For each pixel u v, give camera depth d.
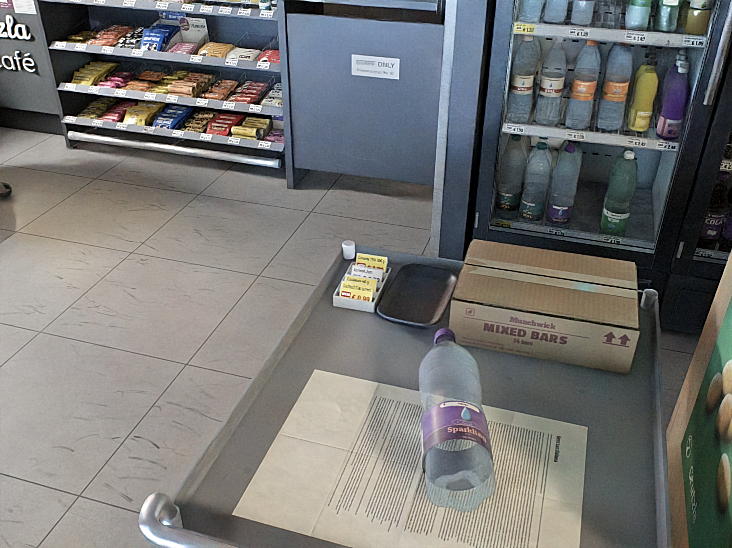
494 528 0.887
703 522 1.020
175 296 2.826
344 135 3.409
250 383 1.079
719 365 1.083
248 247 3.152
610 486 0.944
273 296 2.830
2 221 3.342
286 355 1.171
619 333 1.101
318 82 3.310
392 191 3.633
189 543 0.764
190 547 0.762
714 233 2.436
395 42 3.105
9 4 3.835
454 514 0.904
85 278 2.933
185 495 0.922
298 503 0.918
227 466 0.970
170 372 2.439
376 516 0.901
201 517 0.899
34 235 3.232
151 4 3.475
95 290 2.859
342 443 1.006
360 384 1.111
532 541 0.871
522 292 1.162
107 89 3.797
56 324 2.666
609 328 1.101
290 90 3.374
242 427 1.032
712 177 2.253
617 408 1.069
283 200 3.541
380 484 0.945
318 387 1.105
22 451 2.132
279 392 1.095
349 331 1.227
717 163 2.227
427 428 0.929
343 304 1.281
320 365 1.150
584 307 1.128
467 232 2.599
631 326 1.090
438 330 1.230
